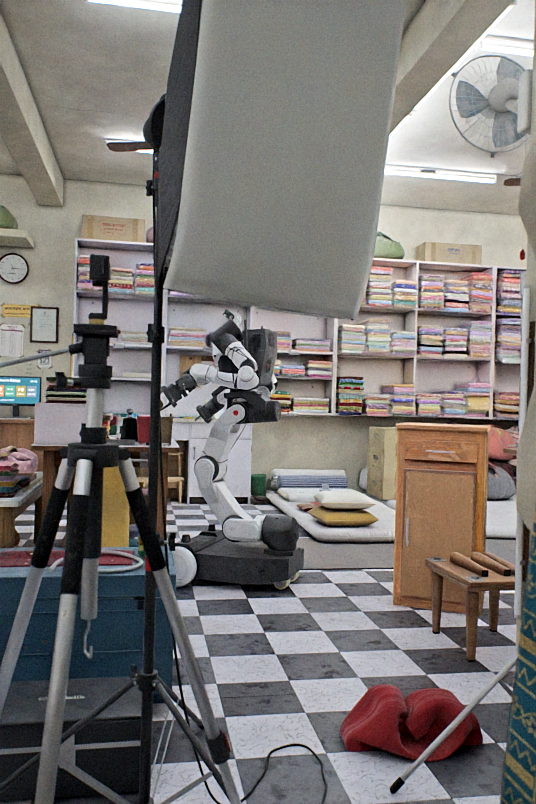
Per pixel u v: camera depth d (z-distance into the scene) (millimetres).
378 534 4797
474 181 6360
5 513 3354
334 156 1295
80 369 1073
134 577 2081
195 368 3462
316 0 1199
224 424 3687
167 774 1789
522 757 823
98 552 1083
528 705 816
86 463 1031
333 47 1249
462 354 6989
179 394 3461
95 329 1061
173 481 6756
